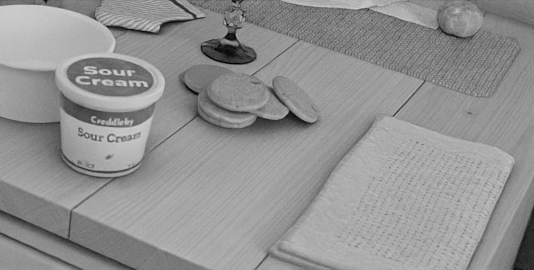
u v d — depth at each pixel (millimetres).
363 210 934
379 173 998
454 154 1059
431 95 1202
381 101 1166
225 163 987
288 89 1074
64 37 1086
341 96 1160
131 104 887
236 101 1025
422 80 1236
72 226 884
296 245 865
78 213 876
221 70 1138
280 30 1291
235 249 866
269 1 1371
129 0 1279
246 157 1004
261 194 949
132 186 925
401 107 1165
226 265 844
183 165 971
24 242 950
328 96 1154
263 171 986
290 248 860
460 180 1014
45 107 987
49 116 995
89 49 1074
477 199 988
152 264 861
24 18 1075
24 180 904
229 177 966
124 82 914
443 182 1006
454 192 991
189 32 1246
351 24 1347
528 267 1618
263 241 883
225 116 1034
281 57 1226
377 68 1245
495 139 1129
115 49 1169
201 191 937
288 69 1200
